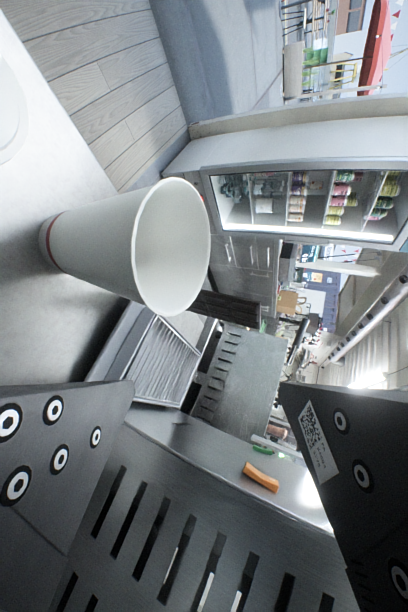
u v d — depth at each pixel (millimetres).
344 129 1087
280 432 2998
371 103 1048
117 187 1176
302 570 100
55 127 151
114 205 109
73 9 696
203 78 1638
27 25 594
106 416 82
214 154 1361
